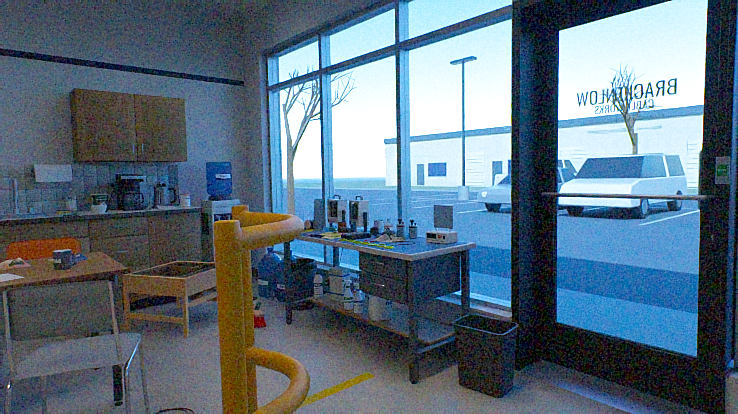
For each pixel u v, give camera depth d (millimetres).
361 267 2831
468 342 2455
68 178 4092
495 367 2363
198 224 4392
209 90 5037
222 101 5139
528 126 2668
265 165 5085
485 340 2384
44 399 2085
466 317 2634
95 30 4302
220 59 5107
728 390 1948
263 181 5076
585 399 2357
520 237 2654
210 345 3201
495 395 2382
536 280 2796
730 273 2052
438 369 2739
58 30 4115
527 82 2643
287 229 1592
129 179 4161
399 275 2570
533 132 2709
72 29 4183
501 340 2336
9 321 1685
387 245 2787
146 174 4631
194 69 4921
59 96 4135
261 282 4410
